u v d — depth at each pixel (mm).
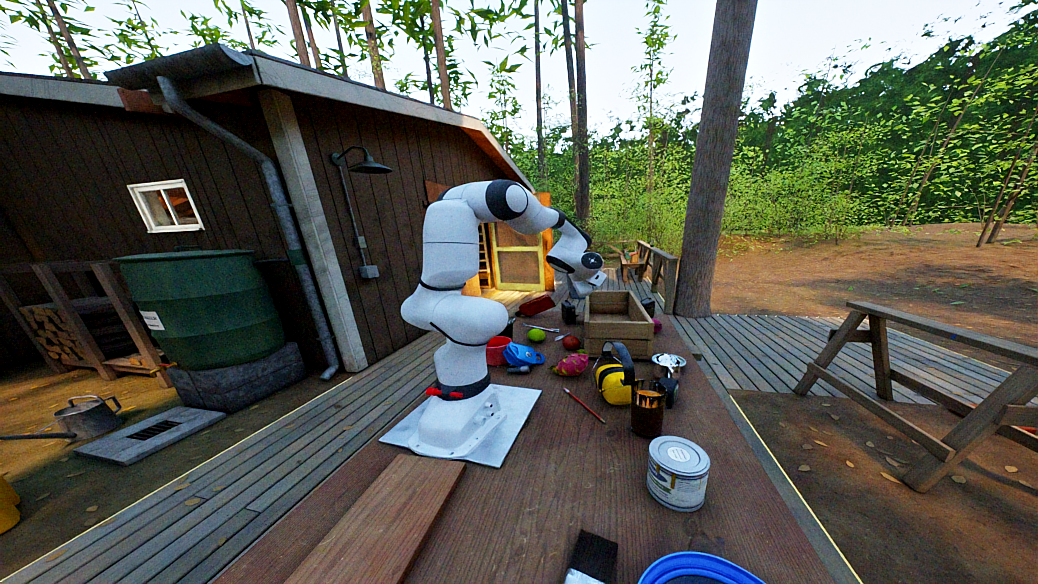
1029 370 960
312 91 1597
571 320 1371
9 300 2281
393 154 2636
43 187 2422
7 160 2412
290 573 397
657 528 437
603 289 5018
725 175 2792
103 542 1066
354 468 573
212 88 1421
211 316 1693
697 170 2859
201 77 1414
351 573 381
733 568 365
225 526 1107
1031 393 950
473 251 592
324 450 1482
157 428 1662
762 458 1324
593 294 1412
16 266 2317
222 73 1383
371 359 2433
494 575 386
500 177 5159
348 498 508
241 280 1791
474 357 627
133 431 1642
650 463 484
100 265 1881
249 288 1827
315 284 2103
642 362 967
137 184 2172
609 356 812
